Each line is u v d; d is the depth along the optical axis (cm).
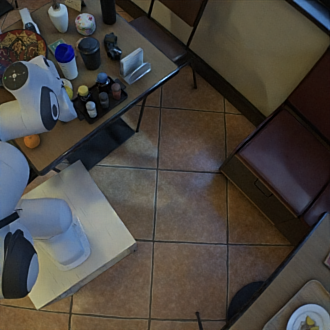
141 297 159.9
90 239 109.5
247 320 93.7
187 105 201.3
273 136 148.2
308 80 131.0
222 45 173.1
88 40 109.8
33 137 104.6
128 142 189.6
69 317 153.6
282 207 147.5
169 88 204.8
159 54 126.2
